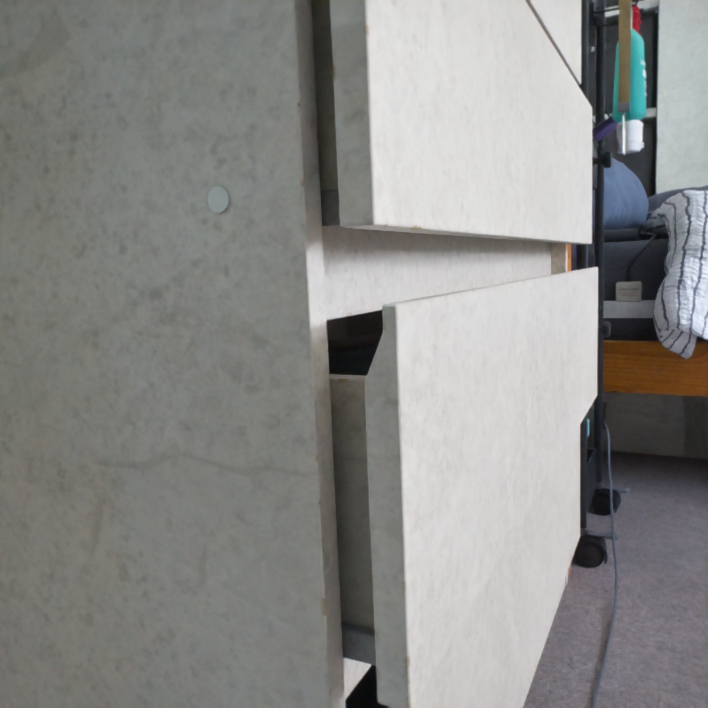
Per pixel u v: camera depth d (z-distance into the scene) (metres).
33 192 0.338
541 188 0.555
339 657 0.304
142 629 0.346
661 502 1.237
